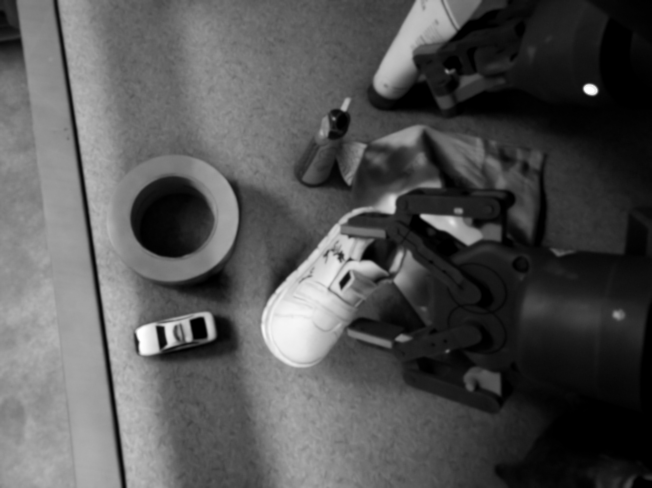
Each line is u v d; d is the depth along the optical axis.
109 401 0.412
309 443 0.404
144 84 0.488
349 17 0.505
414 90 0.484
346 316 0.347
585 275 0.226
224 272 0.440
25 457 1.294
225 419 0.409
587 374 0.222
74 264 0.441
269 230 0.450
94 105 0.482
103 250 0.446
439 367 0.324
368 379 0.416
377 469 0.399
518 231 0.439
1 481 1.281
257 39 0.500
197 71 0.491
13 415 1.320
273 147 0.470
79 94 0.486
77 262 0.441
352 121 0.476
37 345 1.365
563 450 0.352
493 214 0.253
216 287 0.437
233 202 0.406
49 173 0.463
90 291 0.435
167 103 0.483
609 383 0.217
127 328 0.428
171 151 0.470
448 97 0.299
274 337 0.367
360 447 0.403
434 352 0.296
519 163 0.458
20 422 1.315
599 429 0.350
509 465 0.384
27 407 1.324
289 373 0.418
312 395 0.413
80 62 0.494
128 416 0.410
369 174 0.459
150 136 0.474
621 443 0.337
